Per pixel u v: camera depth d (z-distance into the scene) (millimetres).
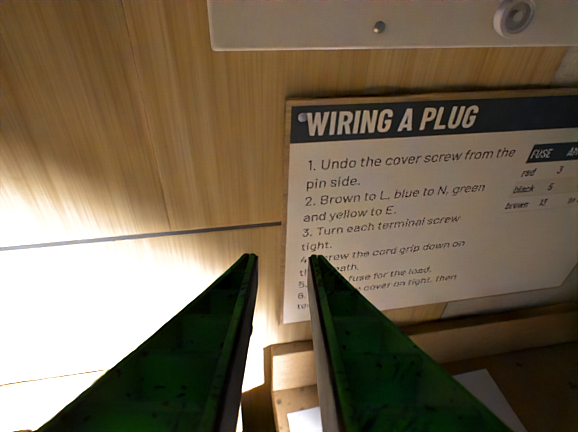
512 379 622
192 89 296
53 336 446
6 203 327
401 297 516
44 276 387
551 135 385
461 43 283
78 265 386
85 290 410
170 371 73
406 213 417
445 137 362
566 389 612
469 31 279
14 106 280
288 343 544
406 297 519
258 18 247
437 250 467
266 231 405
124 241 378
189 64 284
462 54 319
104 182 332
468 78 334
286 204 378
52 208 339
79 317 434
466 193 415
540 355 657
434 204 416
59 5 247
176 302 449
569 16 286
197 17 266
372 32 266
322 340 81
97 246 376
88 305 425
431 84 331
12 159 304
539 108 362
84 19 254
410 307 537
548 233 487
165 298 441
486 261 501
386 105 329
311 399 583
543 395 603
